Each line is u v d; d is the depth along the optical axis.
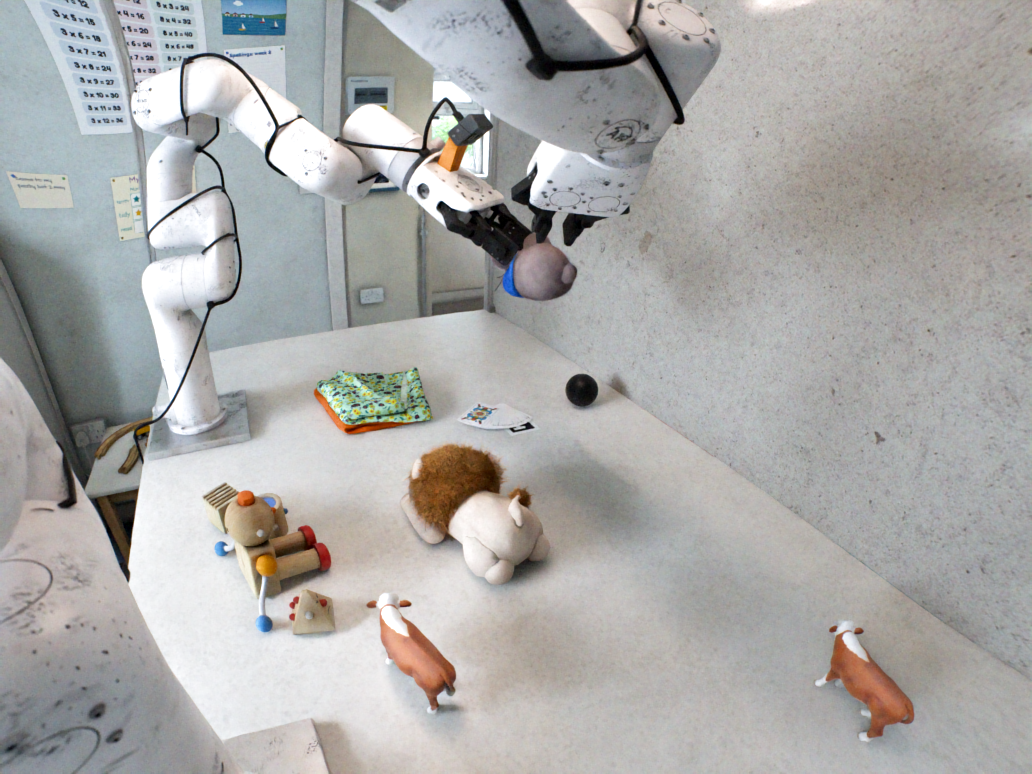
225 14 1.306
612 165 0.416
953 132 0.440
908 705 0.373
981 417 0.470
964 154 0.436
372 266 3.143
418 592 0.608
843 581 0.616
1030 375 0.423
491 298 1.571
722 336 0.839
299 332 1.931
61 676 0.151
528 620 0.578
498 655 0.531
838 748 0.401
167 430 0.865
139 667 0.179
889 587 0.595
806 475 0.729
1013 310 0.426
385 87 2.616
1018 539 0.451
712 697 0.475
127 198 1.403
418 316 3.433
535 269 0.615
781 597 0.600
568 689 0.493
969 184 0.438
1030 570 0.447
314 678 0.481
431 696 0.441
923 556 0.553
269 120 0.645
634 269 1.001
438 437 0.930
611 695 0.485
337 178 0.629
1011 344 0.433
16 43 1.139
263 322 1.844
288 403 1.016
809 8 0.536
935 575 0.538
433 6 0.199
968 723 0.419
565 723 0.455
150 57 1.263
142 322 1.603
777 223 0.692
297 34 1.442
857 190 0.561
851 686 0.416
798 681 0.480
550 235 1.236
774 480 0.788
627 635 0.559
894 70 0.473
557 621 0.577
